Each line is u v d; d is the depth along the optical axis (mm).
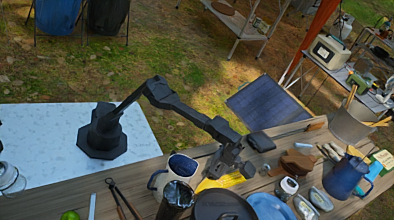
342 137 1934
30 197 1039
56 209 1042
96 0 3006
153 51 3525
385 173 1805
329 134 1961
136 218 1103
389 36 4518
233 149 1071
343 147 1910
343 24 5808
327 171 1686
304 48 3573
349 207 1541
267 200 1369
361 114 2024
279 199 1388
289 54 4794
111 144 1395
